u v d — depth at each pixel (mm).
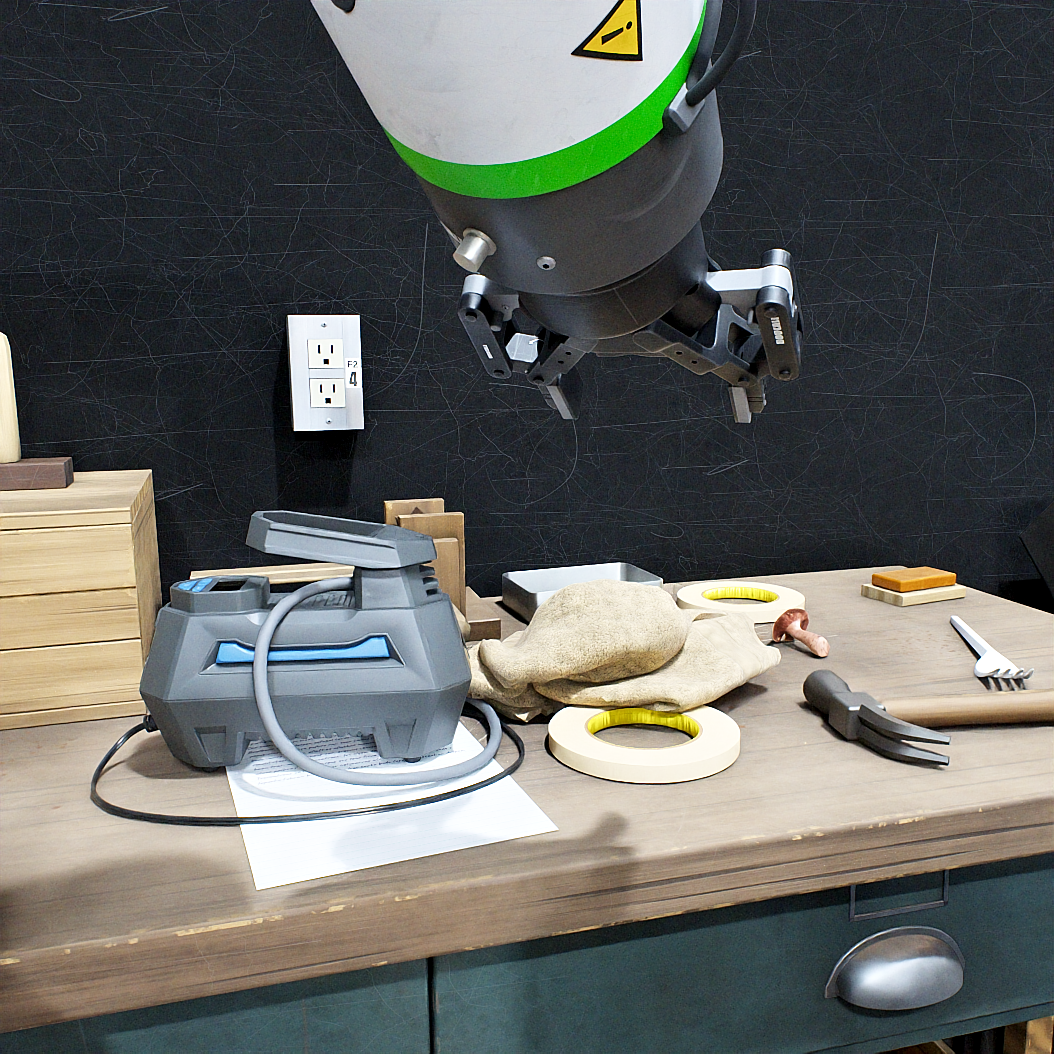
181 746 651
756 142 1148
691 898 563
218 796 630
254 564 1077
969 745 697
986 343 1274
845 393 1233
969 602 1081
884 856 594
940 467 1287
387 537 649
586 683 746
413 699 644
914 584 1075
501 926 534
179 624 638
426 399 1096
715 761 650
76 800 628
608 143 278
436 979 574
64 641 747
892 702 712
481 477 1127
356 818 595
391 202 1052
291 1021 554
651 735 720
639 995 612
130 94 971
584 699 734
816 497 1246
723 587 1103
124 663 761
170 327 1015
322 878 531
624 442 1166
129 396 1015
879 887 647
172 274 1007
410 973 568
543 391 495
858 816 593
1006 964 687
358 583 651
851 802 612
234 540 1067
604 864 545
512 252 320
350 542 639
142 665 766
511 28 238
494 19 236
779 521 1238
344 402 1026
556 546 1165
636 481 1178
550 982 594
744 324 441
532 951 587
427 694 643
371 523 689
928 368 1258
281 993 550
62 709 755
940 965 645
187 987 493
